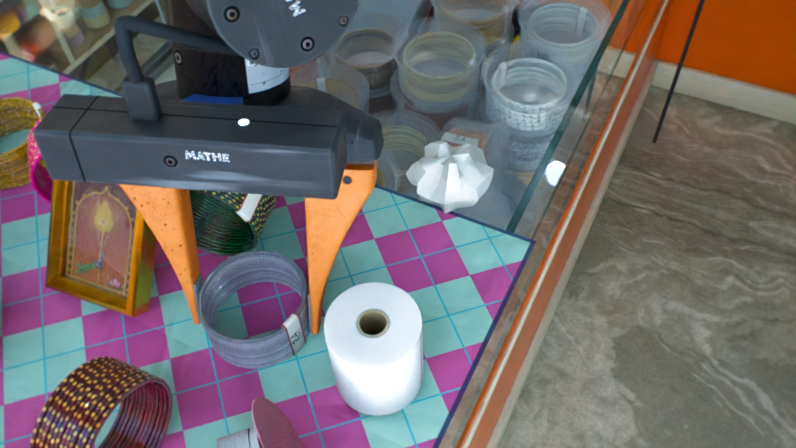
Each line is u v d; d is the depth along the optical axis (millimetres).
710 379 1433
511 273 451
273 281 450
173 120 296
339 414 397
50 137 291
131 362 421
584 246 1647
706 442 1354
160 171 297
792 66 1765
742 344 1478
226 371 416
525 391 1432
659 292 1563
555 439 1369
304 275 455
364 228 477
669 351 1474
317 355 420
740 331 1497
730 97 1891
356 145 345
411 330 362
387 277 452
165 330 434
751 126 1865
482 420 1080
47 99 569
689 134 1855
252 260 433
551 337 1504
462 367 412
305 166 288
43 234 484
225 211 485
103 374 347
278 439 359
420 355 377
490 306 436
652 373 1446
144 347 427
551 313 1463
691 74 1894
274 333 393
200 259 466
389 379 363
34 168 450
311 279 398
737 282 1572
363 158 348
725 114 1896
